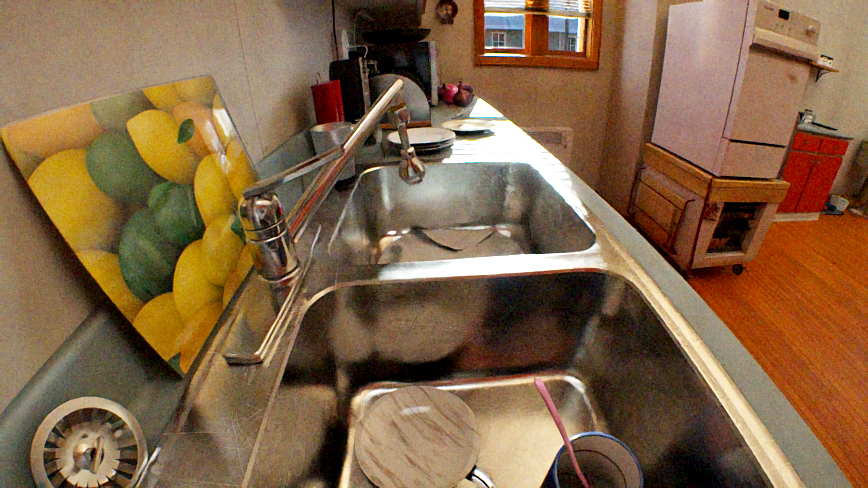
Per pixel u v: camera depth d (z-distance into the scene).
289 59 0.649
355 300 0.378
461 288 0.374
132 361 0.229
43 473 0.119
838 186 2.356
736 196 1.255
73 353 0.173
